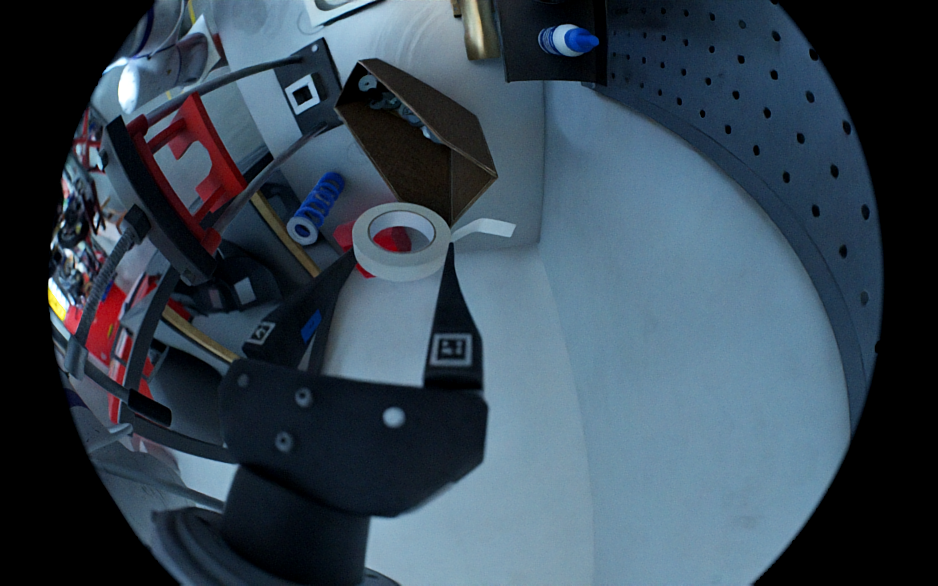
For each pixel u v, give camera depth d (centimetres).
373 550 32.4
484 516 38.4
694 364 15.0
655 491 16.1
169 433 12.7
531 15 13.8
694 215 14.0
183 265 13.3
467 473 6.5
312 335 12.7
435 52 33.3
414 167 35.6
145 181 6.2
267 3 13.0
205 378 34.8
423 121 23.2
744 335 9.2
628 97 15.4
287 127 40.3
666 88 10.2
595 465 37.5
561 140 41.1
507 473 44.7
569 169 41.3
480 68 36.6
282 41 22.9
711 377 12.4
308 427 5.7
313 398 6.6
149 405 5.6
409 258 17.0
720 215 11.0
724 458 8.0
